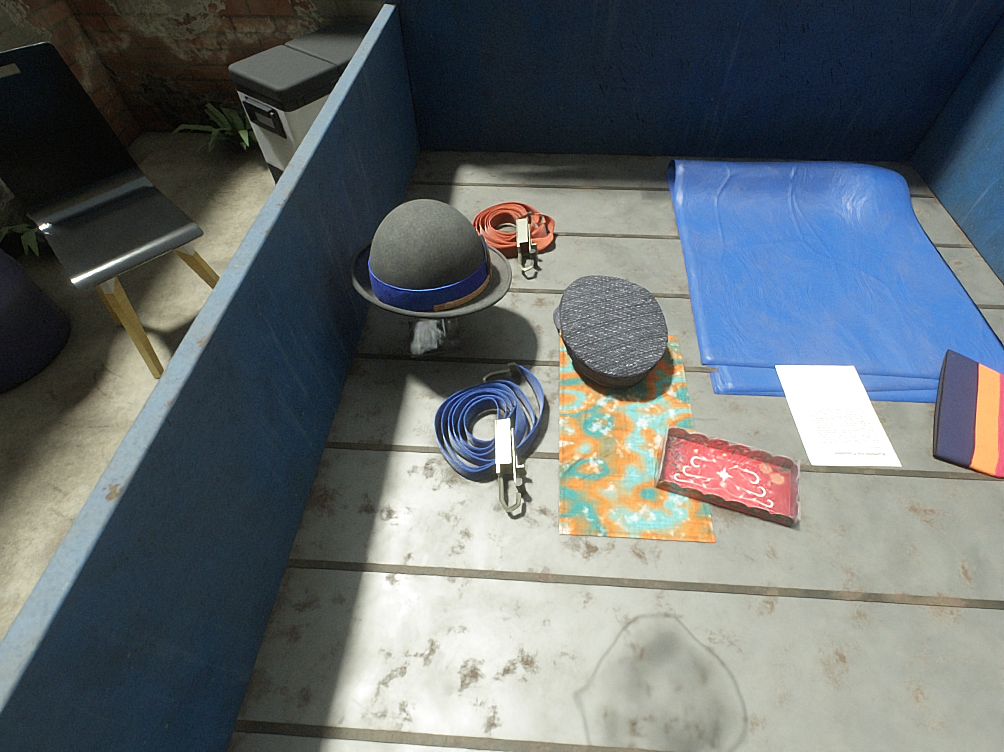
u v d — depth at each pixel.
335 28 2.424
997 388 0.915
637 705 0.650
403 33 1.239
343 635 0.703
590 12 1.182
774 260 1.165
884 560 0.757
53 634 0.387
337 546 0.778
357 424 0.910
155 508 0.487
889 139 1.369
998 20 1.148
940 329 1.032
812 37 1.195
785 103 1.313
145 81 2.807
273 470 0.708
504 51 1.257
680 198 1.297
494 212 1.235
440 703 0.654
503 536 0.785
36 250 2.133
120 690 0.454
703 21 1.183
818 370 0.971
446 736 0.631
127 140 2.928
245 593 0.650
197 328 0.566
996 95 1.147
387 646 0.694
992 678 0.665
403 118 1.285
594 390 0.949
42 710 0.381
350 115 0.934
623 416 0.913
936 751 0.619
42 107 1.603
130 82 2.816
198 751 0.568
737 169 1.291
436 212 0.804
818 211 1.268
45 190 1.700
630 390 0.948
